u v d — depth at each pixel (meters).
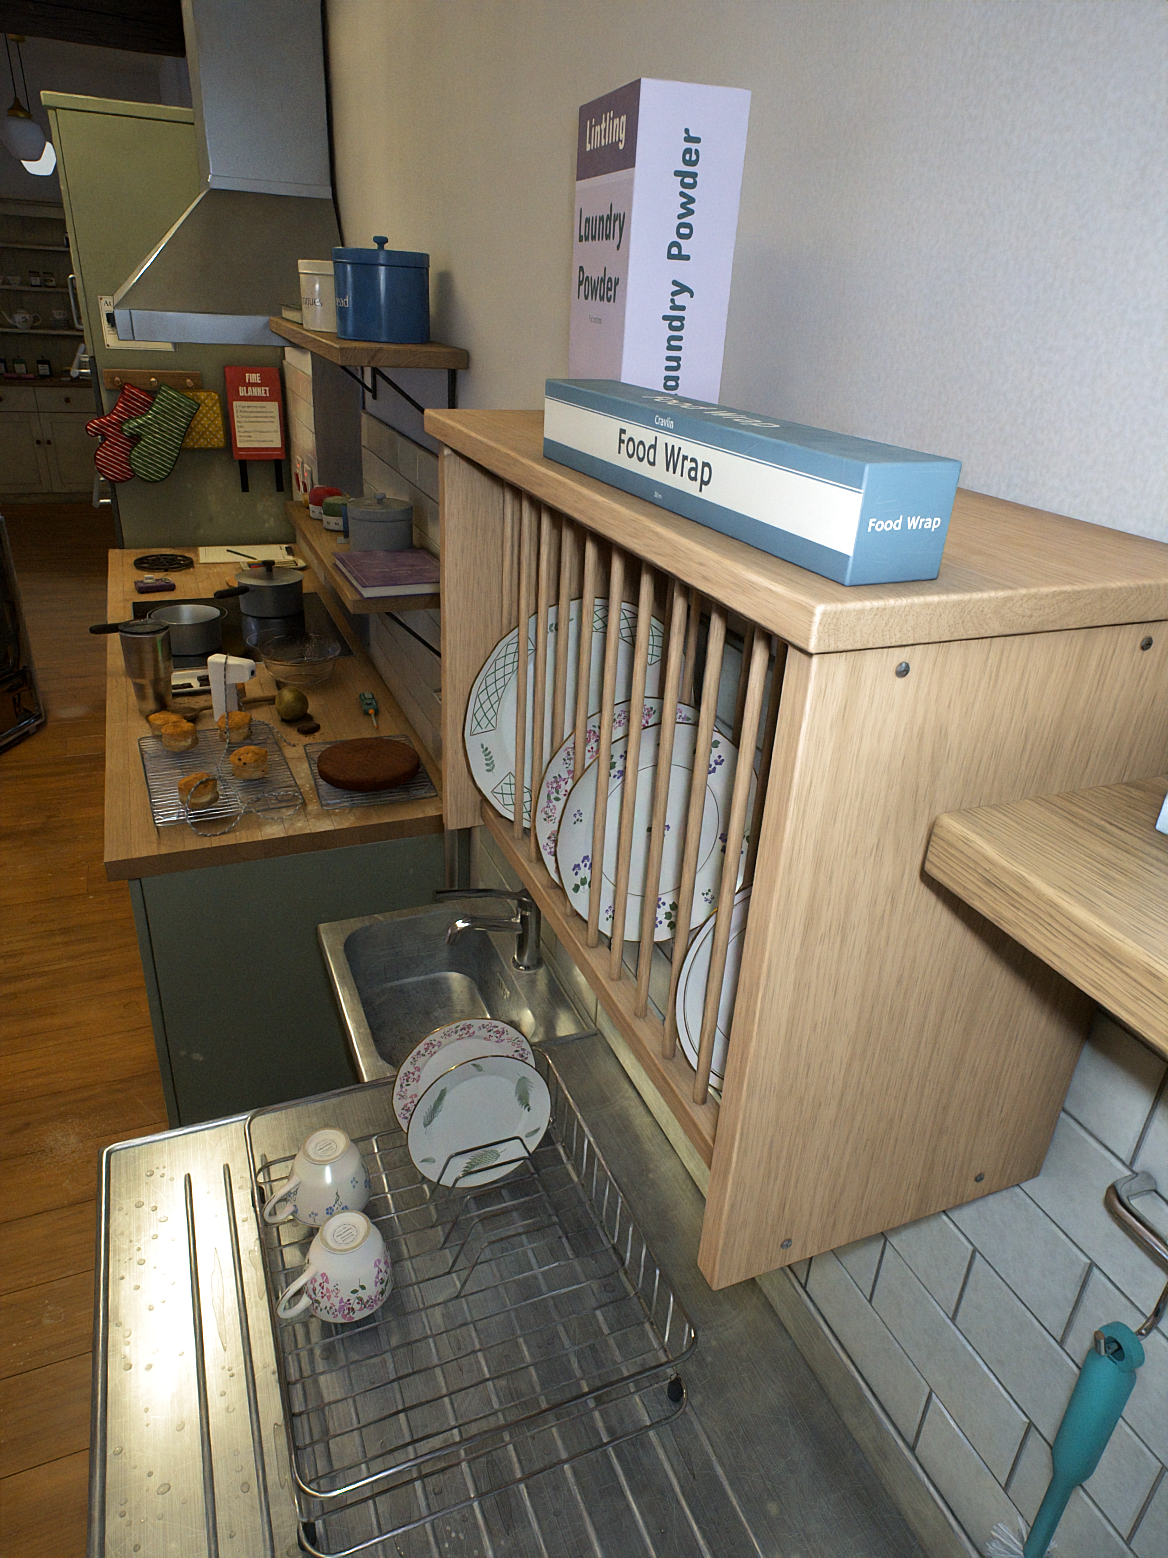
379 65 1.833
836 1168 0.560
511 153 1.301
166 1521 0.810
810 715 0.412
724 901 0.582
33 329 7.691
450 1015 1.613
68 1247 2.043
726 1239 0.548
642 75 0.969
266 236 2.221
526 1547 0.805
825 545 0.411
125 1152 1.134
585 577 0.710
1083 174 0.548
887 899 0.480
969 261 0.627
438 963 1.694
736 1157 0.521
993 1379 0.723
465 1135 1.065
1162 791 0.435
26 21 4.963
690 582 0.466
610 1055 1.315
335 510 2.037
